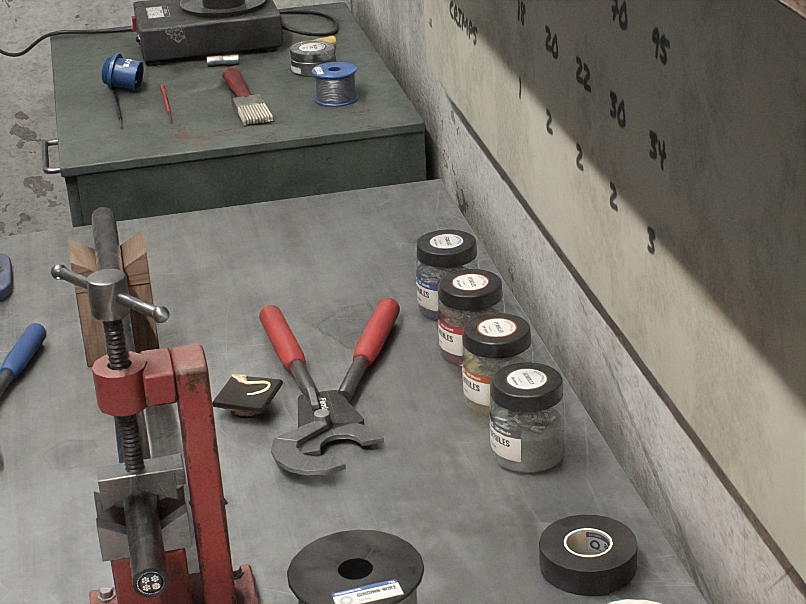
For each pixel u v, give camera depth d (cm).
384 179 225.9
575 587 135.7
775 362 109.6
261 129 223.4
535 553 141.6
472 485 151.5
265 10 252.2
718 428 122.4
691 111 118.4
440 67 201.8
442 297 169.7
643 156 130.4
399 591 125.5
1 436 163.7
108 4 273.0
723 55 110.9
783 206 104.6
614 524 140.6
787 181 103.4
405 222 205.4
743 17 106.5
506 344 158.3
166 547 128.9
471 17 181.7
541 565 138.5
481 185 203.3
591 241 148.2
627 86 131.8
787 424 109.1
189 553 144.1
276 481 153.8
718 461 123.4
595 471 152.6
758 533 126.3
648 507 153.6
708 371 122.7
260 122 225.2
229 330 181.6
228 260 198.0
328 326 181.3
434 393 167.0
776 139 104.1
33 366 176.4
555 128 154.6
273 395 164.3
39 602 138.9
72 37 265.3
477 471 153.6
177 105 233.7
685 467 141.3
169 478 127.8
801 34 98.2
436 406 164.6
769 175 106.1
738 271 113.8
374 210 209.2
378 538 131.9
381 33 257.3
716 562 136.9
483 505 148.5
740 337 115.3
